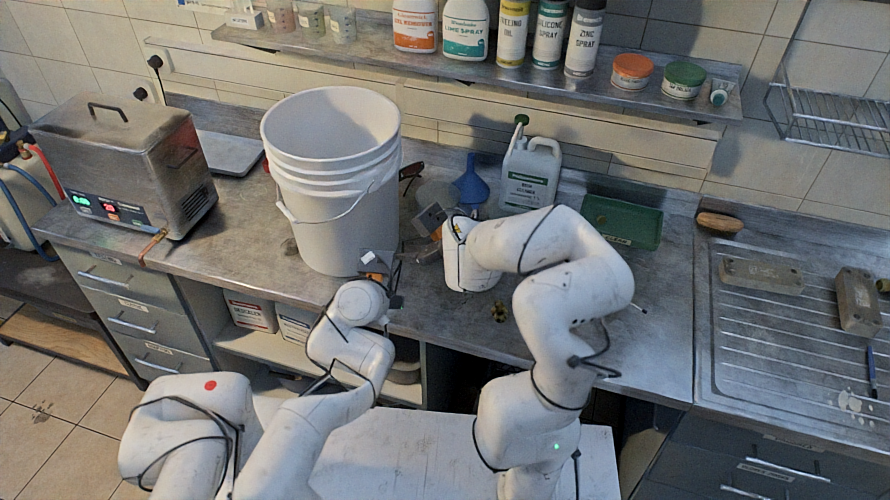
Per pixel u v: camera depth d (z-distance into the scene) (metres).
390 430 1.226
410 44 1.328
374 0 1.437
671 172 1.513
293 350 1.728
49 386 2.148
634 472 1.597
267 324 1.730
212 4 1.582
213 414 0.899
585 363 0.720
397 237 1.443
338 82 1.600
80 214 1.511
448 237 1.059
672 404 1.180
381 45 1.371
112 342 1.913
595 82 1.256
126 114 1.366
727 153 1.429
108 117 1.356
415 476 1.154
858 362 1.240
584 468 1.172
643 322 1.306
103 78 1.921
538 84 1.245
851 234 1.457
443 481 1.148
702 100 1.209
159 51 1.696
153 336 1.776
